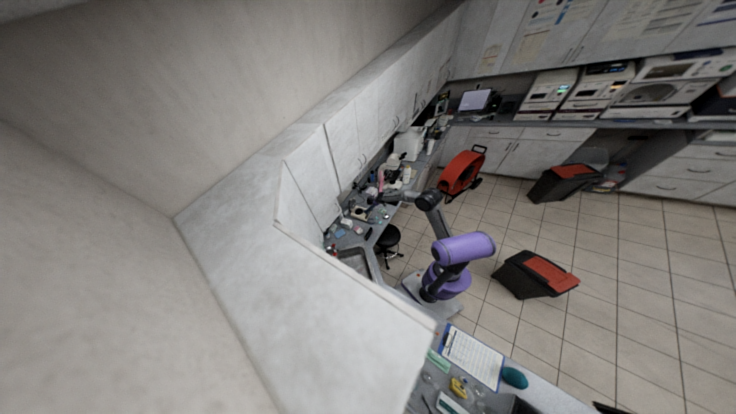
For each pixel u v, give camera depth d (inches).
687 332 53.59
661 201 75.25
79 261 9.99
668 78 57.15
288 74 39.24
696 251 63.22
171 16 23.88
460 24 78.67
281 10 33.43
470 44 80.70
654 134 75.19
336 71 49.30
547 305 66.69
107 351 7.18
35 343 5.89
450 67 90.84
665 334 54.59
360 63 55.40
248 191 29.96
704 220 67.49
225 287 18.52
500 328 66.85
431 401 38.76
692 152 61.63
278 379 12.03
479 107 92.48
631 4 54.95
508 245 83.18
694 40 53.36
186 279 17.10
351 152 50.39
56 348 6.16
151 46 23.58
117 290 10.14
